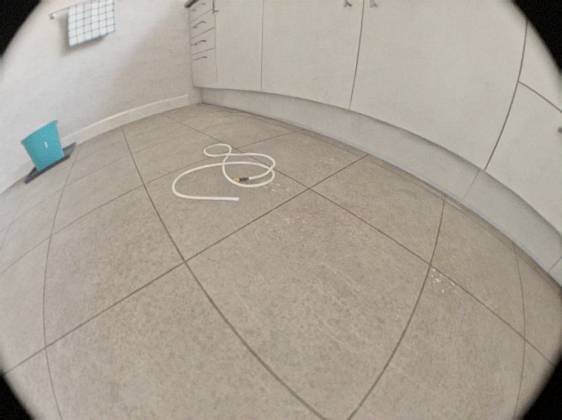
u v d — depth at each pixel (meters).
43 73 0.435
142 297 0.241
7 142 0.406
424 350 0.189
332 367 0.190
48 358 0.113
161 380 0.159
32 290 0.180
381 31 0.376
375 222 0.392
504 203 0.351
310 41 0.556
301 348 0.210
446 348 0.182
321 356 0.201
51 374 0.098
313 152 0.650
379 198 0.462
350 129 0.707
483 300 0.228
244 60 0.834
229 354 0.200
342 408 0.149
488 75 0.224
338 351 0.205
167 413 0.129
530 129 0.186
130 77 0.960
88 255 0.279
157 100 1.220
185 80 1.285
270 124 0.897
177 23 0.928
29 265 0.216
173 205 0.408
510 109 0.216
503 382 0.098
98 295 0.225
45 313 0.163
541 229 0.243
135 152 0.656
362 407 0.147
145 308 0.229
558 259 0.181
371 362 0.190
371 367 0.185
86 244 0.298
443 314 0.226
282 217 0.393
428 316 0.228
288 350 0.208
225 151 0.631
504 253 0.311
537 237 0.259
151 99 1.179
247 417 0.142
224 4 0.689
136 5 0.627
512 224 0.340
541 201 0.210
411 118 0.465
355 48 0.467
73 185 0.477
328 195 0.458
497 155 0.299
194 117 1.042
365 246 0.341
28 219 0.324
